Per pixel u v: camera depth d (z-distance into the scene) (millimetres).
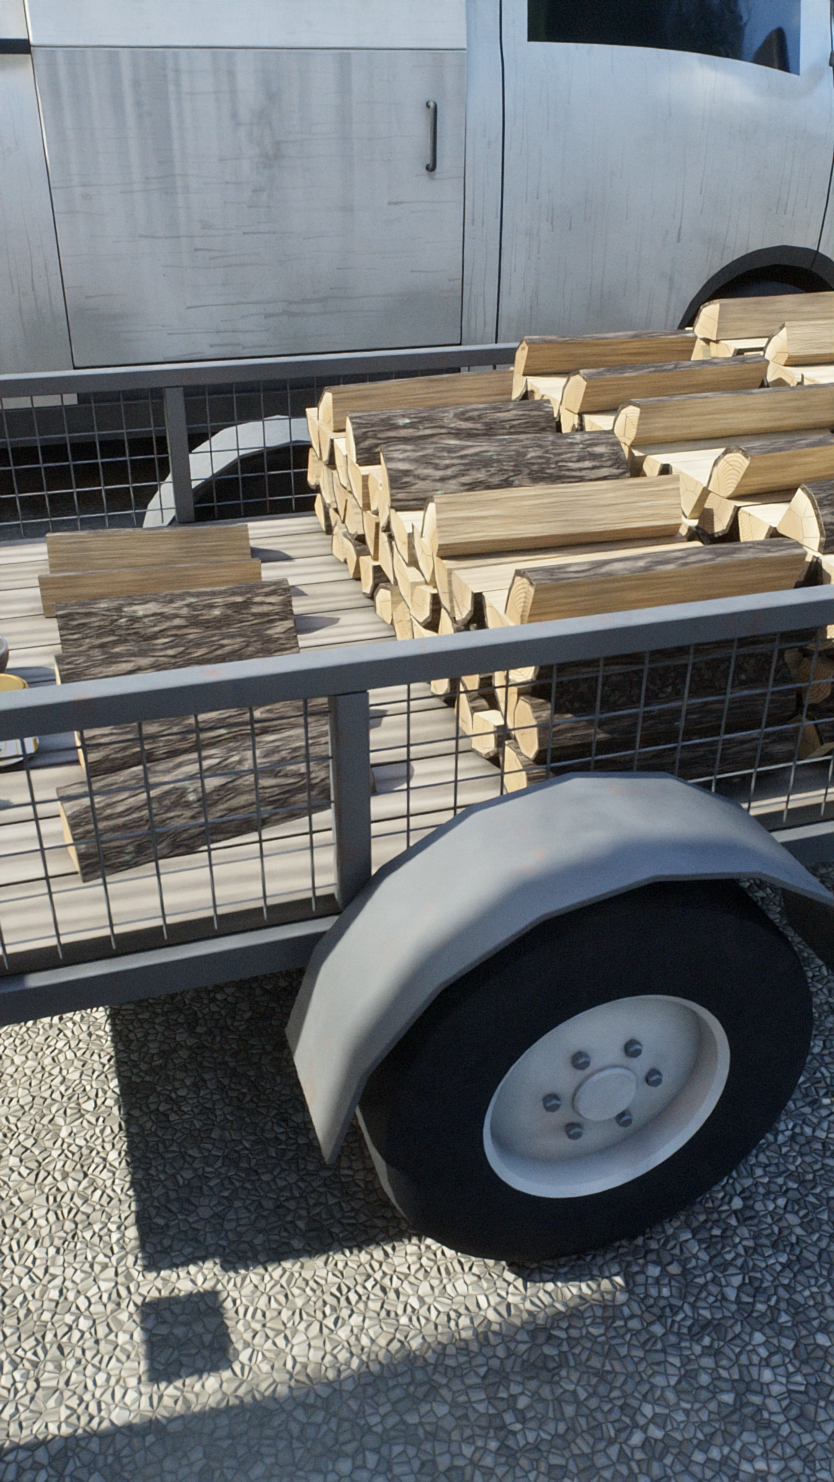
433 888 1350
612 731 1574
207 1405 1449
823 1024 2027
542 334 4227
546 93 3865
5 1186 1728
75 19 3370
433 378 2420
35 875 1515
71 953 1412
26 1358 1500
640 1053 1471
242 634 1955
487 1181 1481
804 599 1438
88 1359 1500
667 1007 1492
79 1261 1621
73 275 3672
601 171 4017
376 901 1395
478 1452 1402
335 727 1323
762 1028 1497
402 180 3832
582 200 4041
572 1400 1457
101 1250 1636
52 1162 1766
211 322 3861
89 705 1217
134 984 1429
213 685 1249
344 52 3608
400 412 2228
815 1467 1389
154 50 3456
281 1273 1607
